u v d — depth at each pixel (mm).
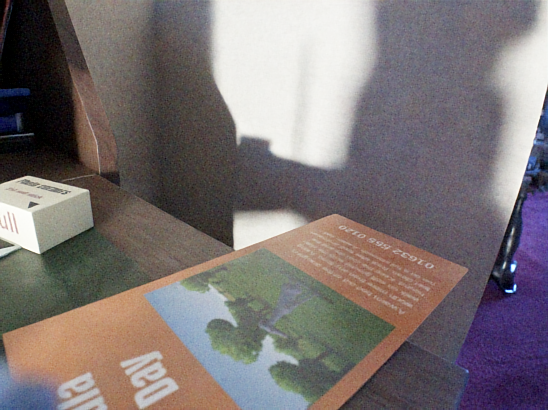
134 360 111
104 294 143
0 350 106
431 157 443
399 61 440
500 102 373
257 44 591
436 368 117
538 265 1680
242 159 685
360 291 159
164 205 938
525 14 332
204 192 798
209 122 726
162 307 138
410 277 174
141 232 202
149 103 823
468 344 1116
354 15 464
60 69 322
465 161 416
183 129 795
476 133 399
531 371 988
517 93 359
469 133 405
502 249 1448
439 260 193
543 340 1128
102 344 116
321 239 208
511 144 376
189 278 159
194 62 714
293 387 106
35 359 104
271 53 575
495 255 415
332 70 508
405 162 468
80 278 152
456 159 422
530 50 339
